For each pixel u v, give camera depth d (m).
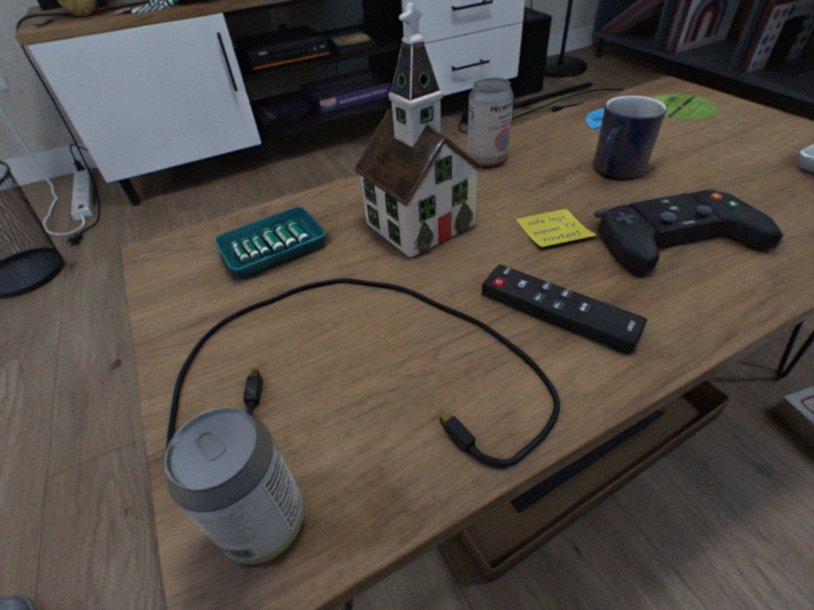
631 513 0.781
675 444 0.829
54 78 1.277
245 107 1.538
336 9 1.907
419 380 0.456
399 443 0.408
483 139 0.715
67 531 0.819
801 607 0.675
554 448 0.396
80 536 0.811
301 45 1.551
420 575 0.733
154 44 1.330
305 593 0.329
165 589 0.337
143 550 0.787
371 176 0.575
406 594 0.716
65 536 0.813
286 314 0.535
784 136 0.765
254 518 0.293
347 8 1.923
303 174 1.709
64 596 0.745
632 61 2.347
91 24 1.248
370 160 0.581
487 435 0.409
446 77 1.795
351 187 0.734
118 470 0.897
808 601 0.679
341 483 0.385
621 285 0.535
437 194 0.560
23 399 1.036
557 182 0.707
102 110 1.369
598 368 0.453
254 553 0.321
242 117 1.552
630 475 0.782
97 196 1.560
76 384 1.057
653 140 0.661
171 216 1.554
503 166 0.753
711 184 0.676
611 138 0.637
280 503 0.311
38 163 1.693
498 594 0.708
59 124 1.728
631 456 0.848
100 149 1.426
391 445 0.407
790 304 0.498
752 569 0.712
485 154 0.731
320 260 0.604
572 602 0.695
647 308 0.507
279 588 0.332
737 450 0.849
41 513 0.845
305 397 0.450
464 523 0.366
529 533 0.764
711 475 0.819
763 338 0.472
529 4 2.273
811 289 0.512
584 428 0.408
